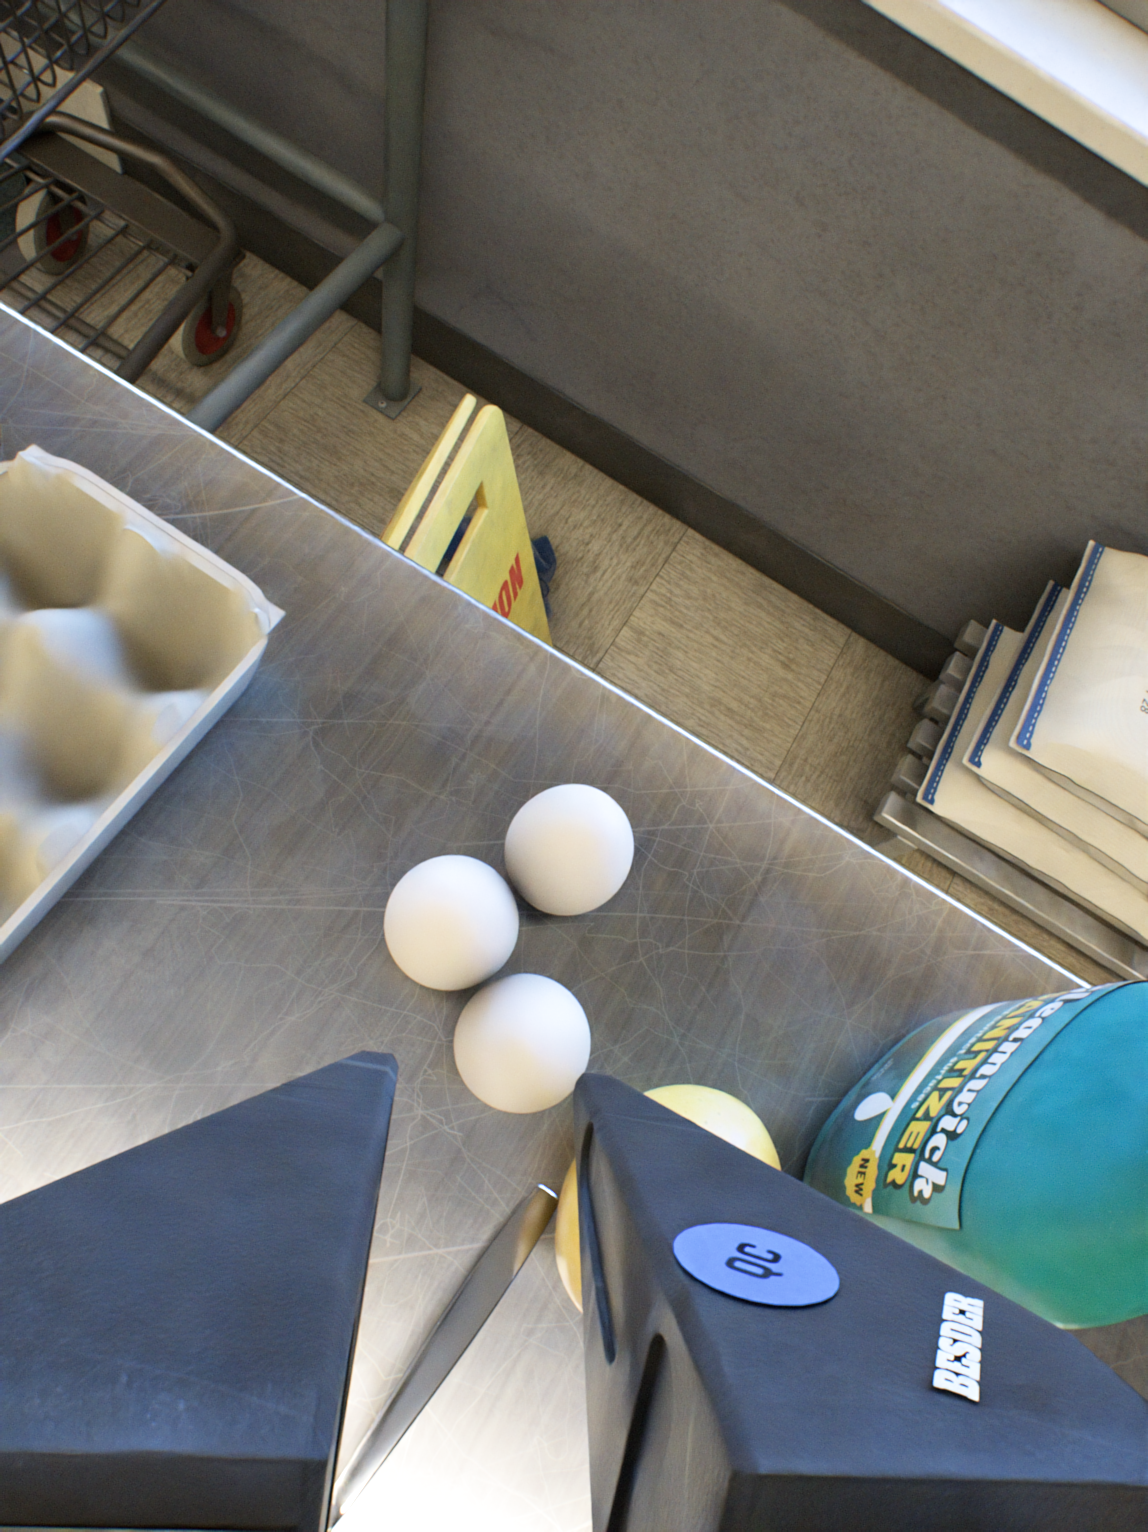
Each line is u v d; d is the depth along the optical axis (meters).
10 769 0.293
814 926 0.361
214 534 0.356
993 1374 0.054
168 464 0.360
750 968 0.350
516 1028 0.271
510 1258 0.297
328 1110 0.082
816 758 1.414
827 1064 0.345
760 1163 0.084
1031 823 1.117
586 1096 0.099
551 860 0.297
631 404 1.346
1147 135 0.760
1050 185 0.865
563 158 1.083
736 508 1.406
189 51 1.220
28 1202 0.058
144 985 0.302
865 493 1.268
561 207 1.138
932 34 0.771
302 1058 0.306
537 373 1.387
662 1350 0.062
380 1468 0.276
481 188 1.171
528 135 1.081
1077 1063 0.241
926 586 1.351
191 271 1.283
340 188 1.155
